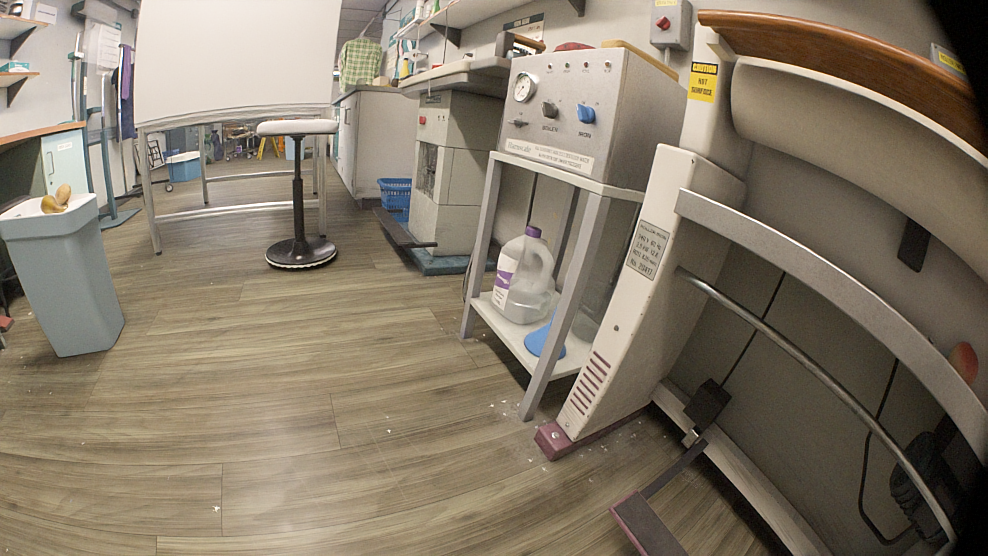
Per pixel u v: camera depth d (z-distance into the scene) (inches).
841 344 12.49
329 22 45.36
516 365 39.05
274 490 21.53
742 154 16.99
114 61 61.39
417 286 54.03
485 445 28.44
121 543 12.49
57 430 17.30
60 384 22.04
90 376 25.05
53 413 18.54
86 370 25.52
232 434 25.20
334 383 33.27
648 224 18.28
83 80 45.76
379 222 81.89
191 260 54.21
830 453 11.82
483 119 50.38
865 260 9.24
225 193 103.08
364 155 83.00
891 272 6.91
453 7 49.56
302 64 48.24
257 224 74.34
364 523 20.62
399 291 51.96
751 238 11.03
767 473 18.04
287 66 47.37
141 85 36.28
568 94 21.15
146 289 43.28
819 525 10.27
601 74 17.74
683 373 29.52
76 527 11.09
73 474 14.79
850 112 5.21
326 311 44.83
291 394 30.94
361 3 119.64
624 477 25.10
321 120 45.35
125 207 88.03
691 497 22.01
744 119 12.71
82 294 24.64
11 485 8.97
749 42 8.54
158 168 180.48
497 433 29.79
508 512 22.44
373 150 83.15
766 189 17.22
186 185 118.06
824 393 13.72
